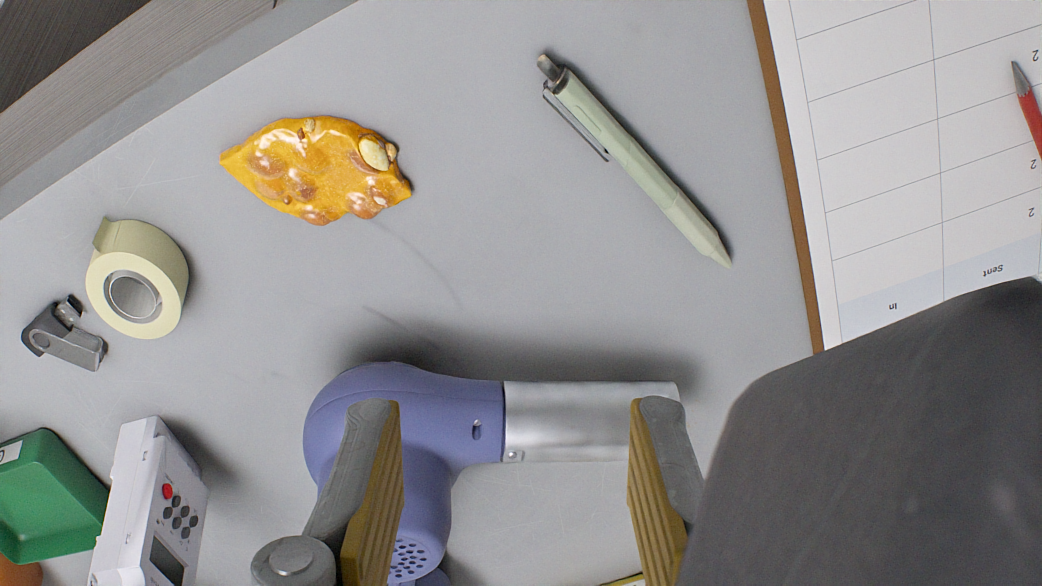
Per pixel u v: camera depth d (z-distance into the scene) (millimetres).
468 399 466
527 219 443
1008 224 431
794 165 414
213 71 399
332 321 490
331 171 416
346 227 447
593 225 445
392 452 213
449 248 456
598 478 579
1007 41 361
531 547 634
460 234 450
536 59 386
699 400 529
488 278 468
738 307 480
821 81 383
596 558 643
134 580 488
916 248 444
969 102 384
